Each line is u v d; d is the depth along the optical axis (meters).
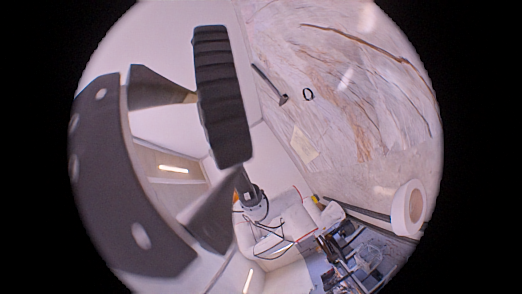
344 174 0.340
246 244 0.407
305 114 0.412
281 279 2.045
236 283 1.485
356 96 0.150
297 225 0.230
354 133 0.212
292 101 0.443
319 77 0.221
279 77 0.402
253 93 0.825
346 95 0.176
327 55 0.146
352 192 0.315
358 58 0.085
